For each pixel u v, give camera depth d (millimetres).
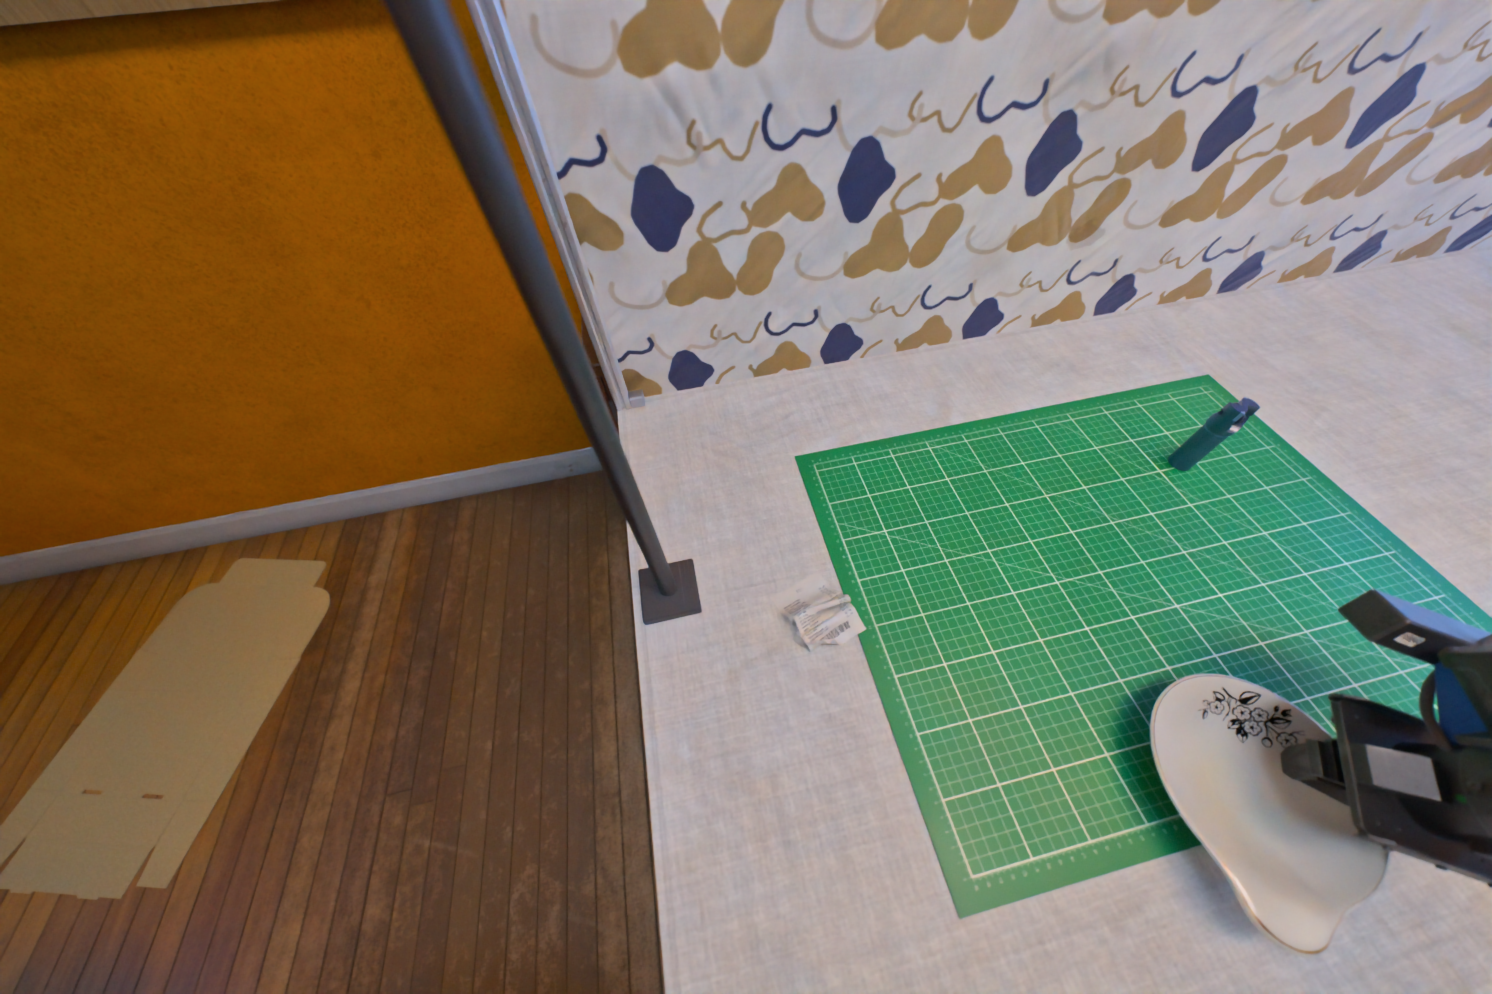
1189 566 507
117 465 1225
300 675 1266
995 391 671
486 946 946
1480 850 290
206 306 978
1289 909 320
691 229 516
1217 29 474
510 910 976
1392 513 538
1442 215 751
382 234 944
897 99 461
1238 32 480
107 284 912
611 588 1377
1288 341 709
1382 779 309
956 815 390
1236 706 405
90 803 1110
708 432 646
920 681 450
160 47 696
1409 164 657
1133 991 331
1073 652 461
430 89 155
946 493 572
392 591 1397
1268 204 659
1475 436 596
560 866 1014
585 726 1170
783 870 376
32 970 949
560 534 1489
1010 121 500
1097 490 567
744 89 429
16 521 1294
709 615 498
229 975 935
